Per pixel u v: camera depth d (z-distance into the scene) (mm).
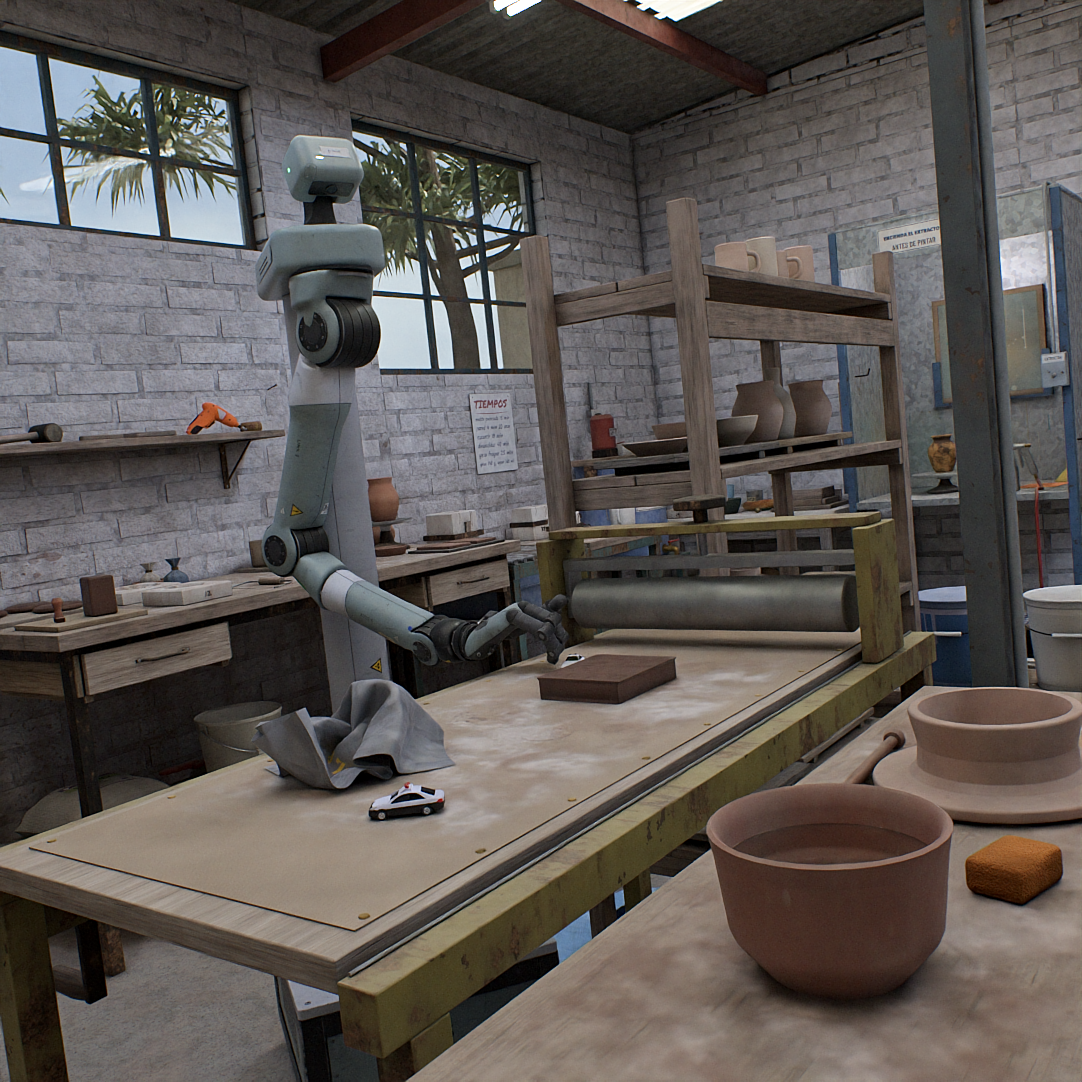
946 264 1561
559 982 798
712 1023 721
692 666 1656
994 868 853
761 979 772
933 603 3262
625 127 6058
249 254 3912
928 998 724
